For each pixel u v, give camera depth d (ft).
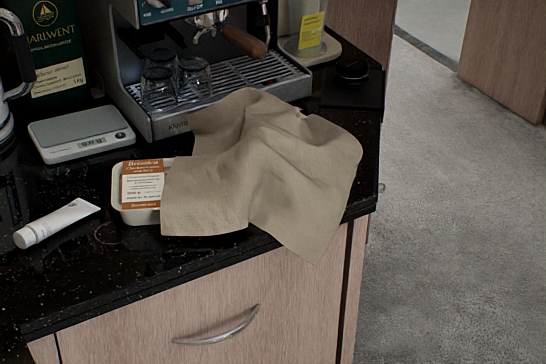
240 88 4.912
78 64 4.944
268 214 4.190
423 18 12.862
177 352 4.351
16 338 3.569
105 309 3.837
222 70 5.076
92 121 4.836
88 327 3.911
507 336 7.566
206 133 4.817
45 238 4.054
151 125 4.657
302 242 4.177
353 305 4.953
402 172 9.606
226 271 4.191
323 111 5.072
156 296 4.030
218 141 4.780
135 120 4.796
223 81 4.972
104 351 4.060
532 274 8.229
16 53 4.526
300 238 4.178
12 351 3.511
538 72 10.023
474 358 7.353
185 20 4.629
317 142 4.616
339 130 4.659
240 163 4.079
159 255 3.997
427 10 13.087
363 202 4.368
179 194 4.125
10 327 3.620
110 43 4.746
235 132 4.759
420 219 8.910
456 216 8.954
